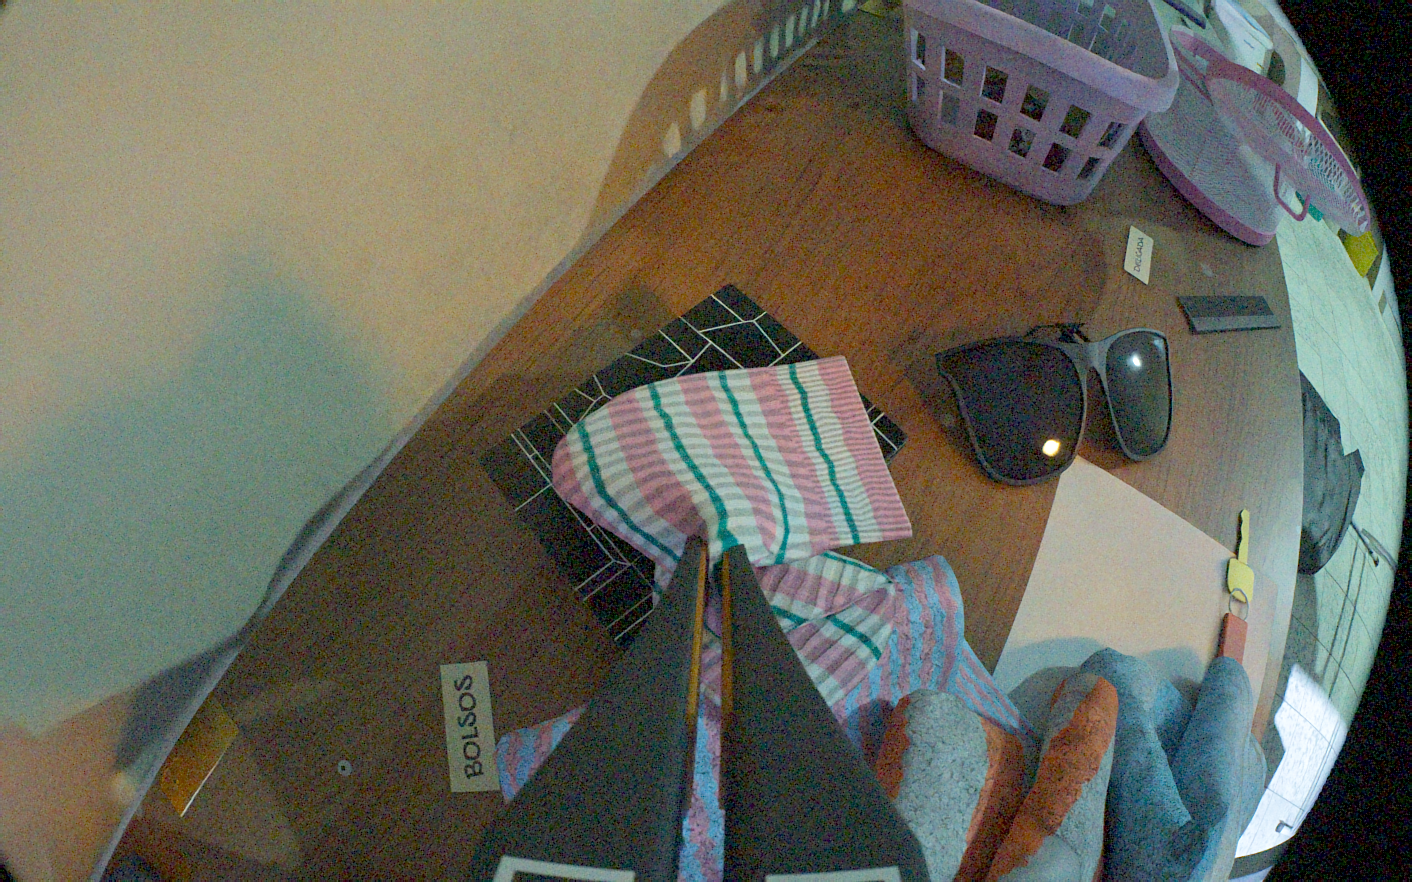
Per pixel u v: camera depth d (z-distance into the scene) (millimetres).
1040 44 218
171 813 196
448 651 232
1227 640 183
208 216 160
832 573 165
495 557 250
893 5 467
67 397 138
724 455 179
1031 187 317
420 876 188
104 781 187
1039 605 215
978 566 227
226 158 154
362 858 191
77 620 163
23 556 134
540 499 202
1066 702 141
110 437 158
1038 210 321
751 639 103
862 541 174
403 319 262
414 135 215
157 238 147
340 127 186
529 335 303
